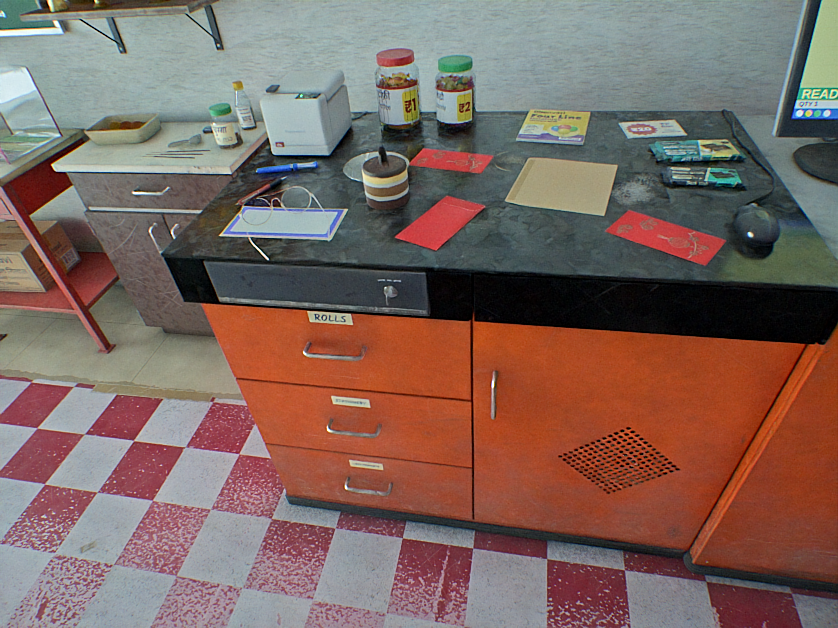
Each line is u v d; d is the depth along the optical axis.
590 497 1.276
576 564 1.386
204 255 0.929
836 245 0.838
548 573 1.374
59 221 2.310
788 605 1.275
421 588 1.368
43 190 1.824
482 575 1.382
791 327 0.804
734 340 0.889
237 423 1.829
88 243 2.368
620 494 1.245
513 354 1.005
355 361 1.101
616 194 0.989
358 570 1.414
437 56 1.580
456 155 1.167
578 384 1.026
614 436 1.110
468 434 1.197
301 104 1.136
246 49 1.669
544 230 0.912
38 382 2.054
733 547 1.245
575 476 1.230
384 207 1.001
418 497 1.424
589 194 0.994
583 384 1.024
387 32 1.561
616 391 1.020
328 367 1.130
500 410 1.121
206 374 2.023
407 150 1.210
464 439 1.212
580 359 0.982
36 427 1.878
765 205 0.924
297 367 1.149
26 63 1.837
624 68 1.509
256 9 1.584
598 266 0.822
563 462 1.202
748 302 0.789
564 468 1.217
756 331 0.820
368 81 1.666
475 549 1.436
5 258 2.034
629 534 1.355
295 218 1.002
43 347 2.213
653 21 1.420
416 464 1.318
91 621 1.359
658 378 0.978
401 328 1.013
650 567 1.367
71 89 1.873
